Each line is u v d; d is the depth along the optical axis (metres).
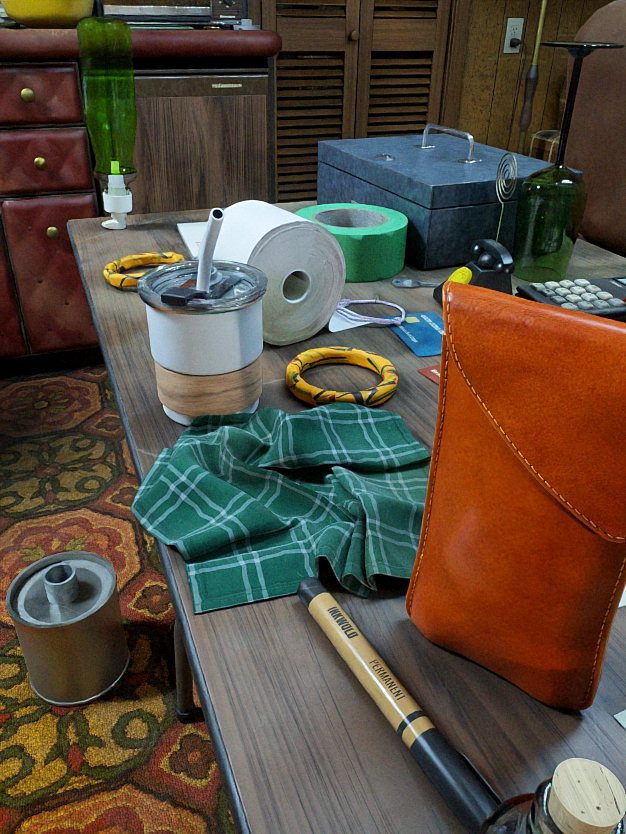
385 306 0.656
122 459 1.722
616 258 0.794
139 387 0.510
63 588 1.062
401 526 0.360
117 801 0.985
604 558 0.241
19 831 0.947
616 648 0.308
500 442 0.238
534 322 0.215
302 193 2.608
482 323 0.224
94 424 1.862
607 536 0.230
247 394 0.458
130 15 2.003
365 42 2.407
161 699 1.130
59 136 1.739
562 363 0.210
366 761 0.260
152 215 0.923
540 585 0.252
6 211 1.782
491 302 0.223
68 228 0.875
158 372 0.453
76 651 1.059
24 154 1.734
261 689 0.287
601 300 0.631
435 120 2.642
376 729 0.272
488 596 0.266
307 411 0.416
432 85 2.570
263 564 0.344
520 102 2.722
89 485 1.627
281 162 2.511
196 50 1.728
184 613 0.324
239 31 1.755
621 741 0.269
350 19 2.352
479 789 0.238
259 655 0.302
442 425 0.265
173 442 0.447
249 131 1.898
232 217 0.558
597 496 0.223
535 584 0.252
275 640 0.309
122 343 0.576
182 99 1.797
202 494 0.379
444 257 0.746
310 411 0.418
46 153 1.747
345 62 2.415
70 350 2.035
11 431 1.825
